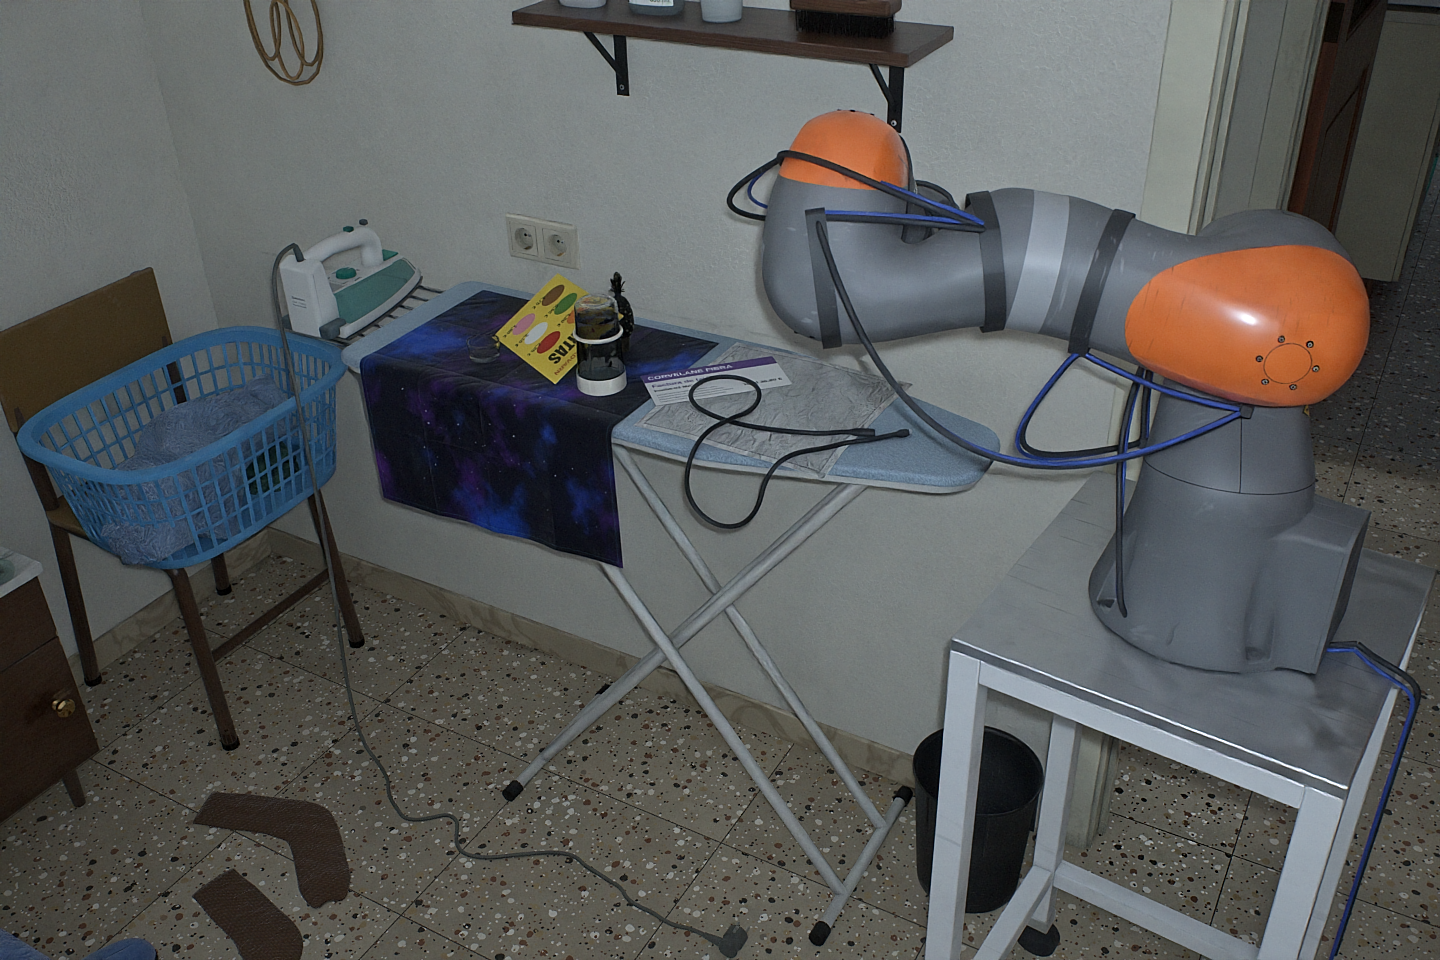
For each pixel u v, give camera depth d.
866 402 1.931
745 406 1.932
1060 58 1.728
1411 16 3.760
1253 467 1.311
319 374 2.812
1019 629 1.438
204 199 2.733
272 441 2.667
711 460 1.831
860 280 1.262
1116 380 1.888
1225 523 1.318
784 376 2.005
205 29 2.498
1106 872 2.295
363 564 3.038
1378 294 4.282
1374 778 2.466
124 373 2.535
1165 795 2.445
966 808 1.540
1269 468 1.311
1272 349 1.169
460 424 2.040
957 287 1.254
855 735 2.504
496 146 2.275
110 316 2.583
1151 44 1.663
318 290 2.127
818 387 1.976
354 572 3.071
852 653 2.413
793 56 1.917
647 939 2.203
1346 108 3.546
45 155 2.462
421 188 2.410
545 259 2.328
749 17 1.853
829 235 1.253
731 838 2.386
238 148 2.607
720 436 1.859
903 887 2.280
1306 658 1.356
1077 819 2.312
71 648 2.777
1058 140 1.780
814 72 1.912
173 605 2.975
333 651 2.876
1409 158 3.932
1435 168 5.278
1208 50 1.622
